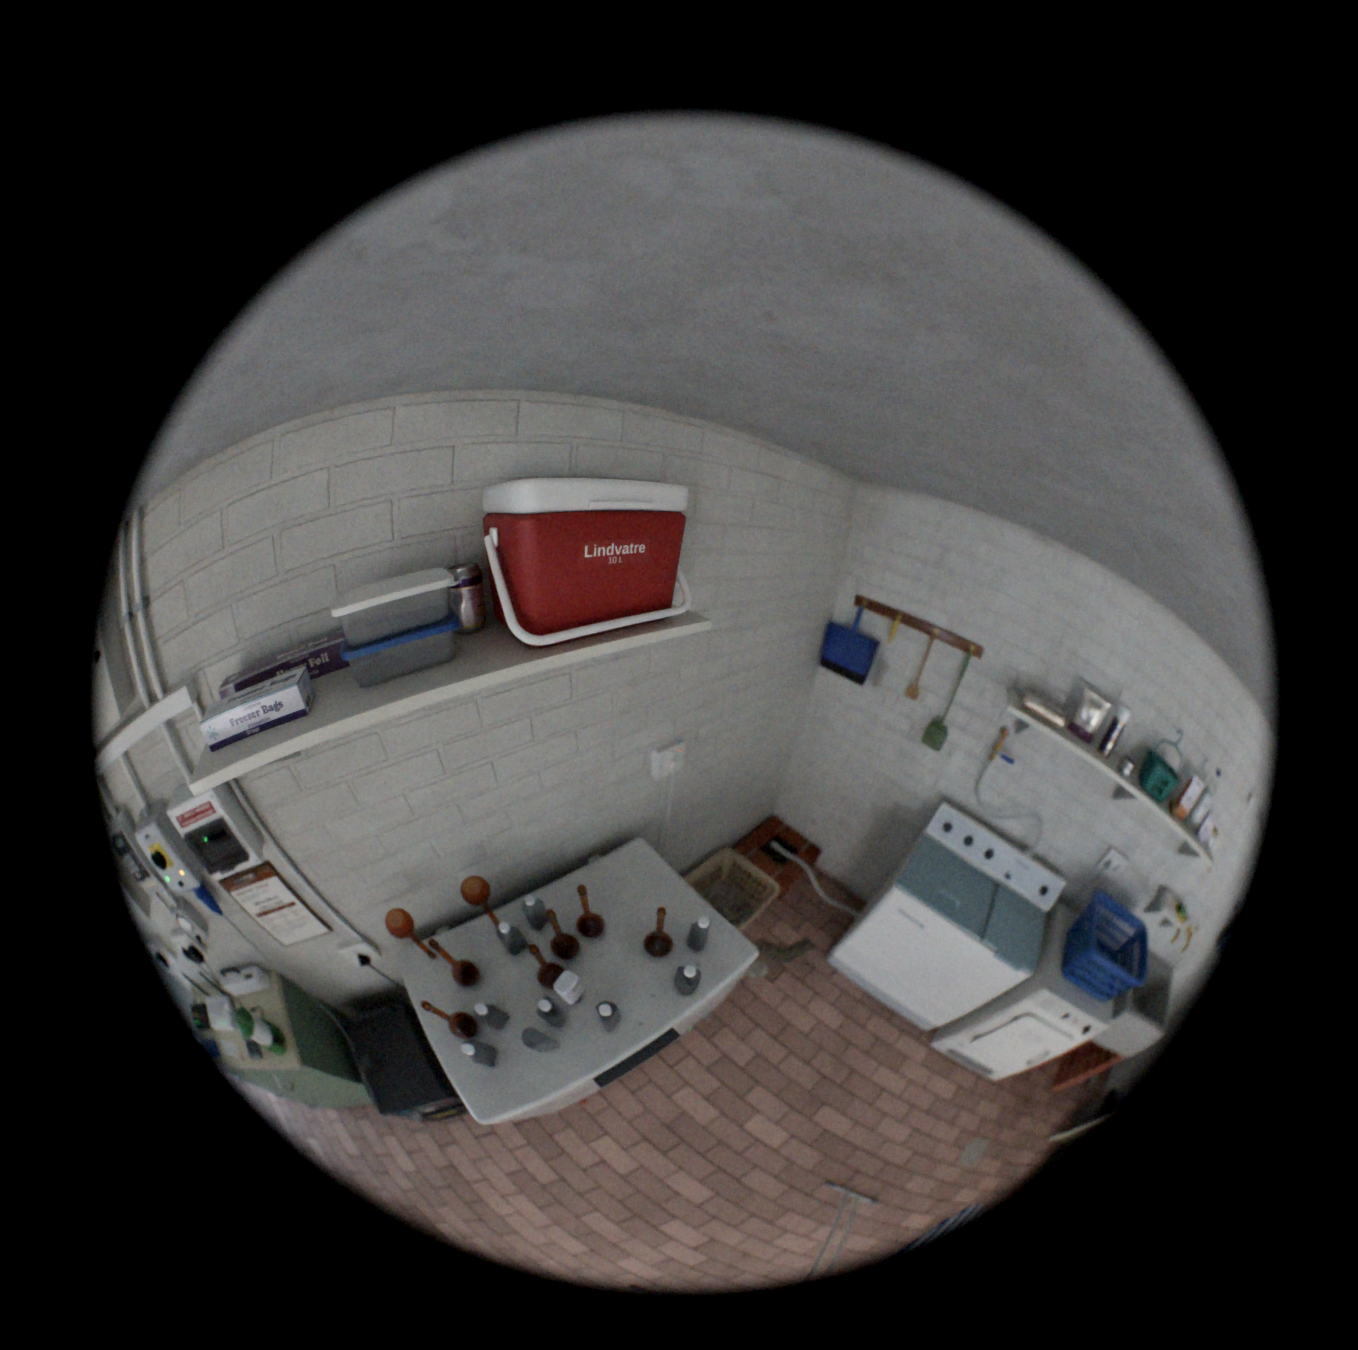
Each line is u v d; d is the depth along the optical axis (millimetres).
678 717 1205
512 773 854
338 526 373
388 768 612
